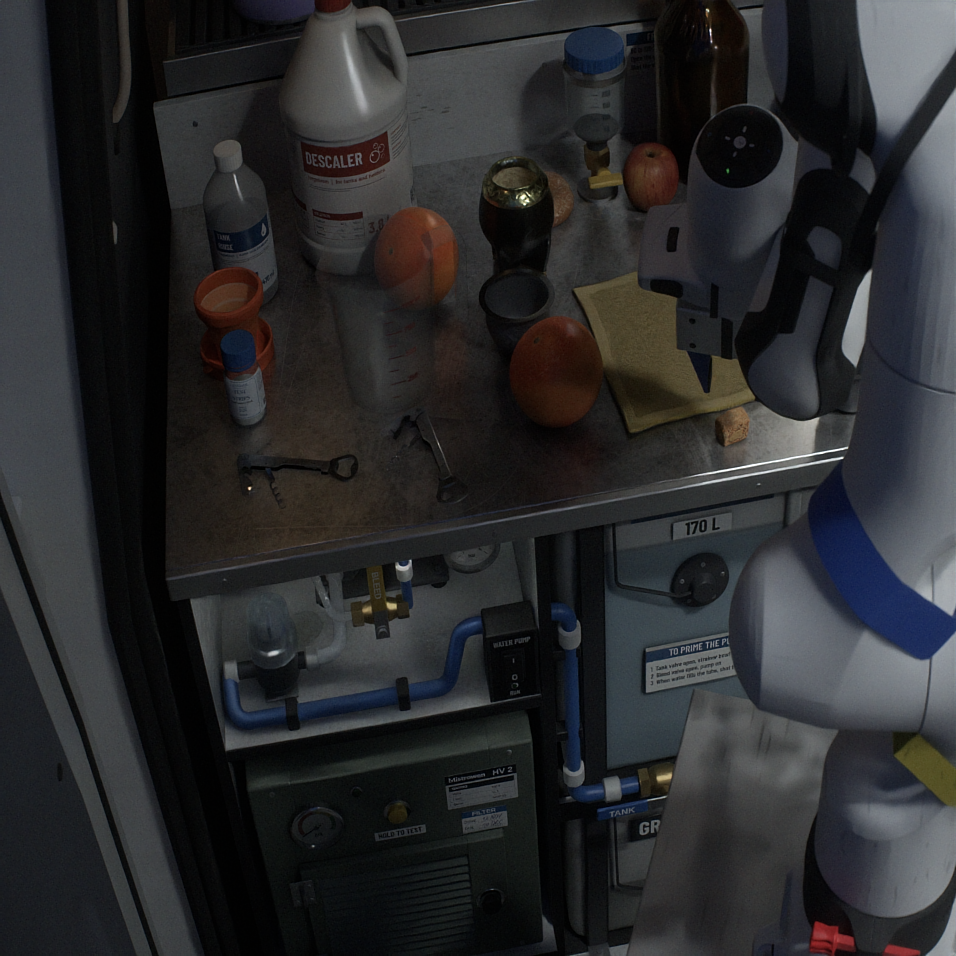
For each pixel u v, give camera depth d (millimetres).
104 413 1340
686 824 1339
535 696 1811
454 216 1956
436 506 1623
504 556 1959
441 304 1842
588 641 1880
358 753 1824
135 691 1524
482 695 1817
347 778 1809
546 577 1707
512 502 1620
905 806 1038
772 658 979
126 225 1821
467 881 1937
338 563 1602
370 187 1821
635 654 1918
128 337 1790
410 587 1740
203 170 1991
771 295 1175
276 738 1794
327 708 1795
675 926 1273
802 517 999
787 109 889
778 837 1323
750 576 1003
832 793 1082
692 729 1406
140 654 1514
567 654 1821
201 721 2021
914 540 910
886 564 924
